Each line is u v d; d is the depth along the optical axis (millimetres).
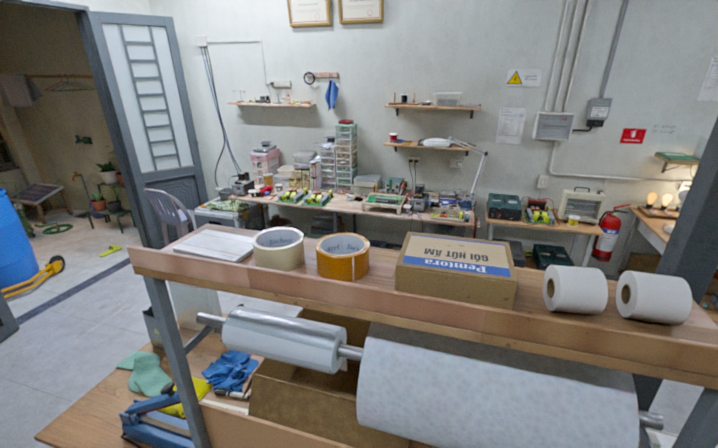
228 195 3637
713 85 2517
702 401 439
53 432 1122
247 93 3604
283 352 708
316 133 3555
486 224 3410
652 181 2839
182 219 3613
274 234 670
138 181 3564
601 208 2761
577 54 2657
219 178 4135
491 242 589
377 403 580
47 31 4029
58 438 1104
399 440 923
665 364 418
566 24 2628
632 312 478
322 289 528
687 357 407
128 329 2747
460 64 2936
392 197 3073
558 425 505
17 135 4657
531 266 3116
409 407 564
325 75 3284
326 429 976
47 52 4147
